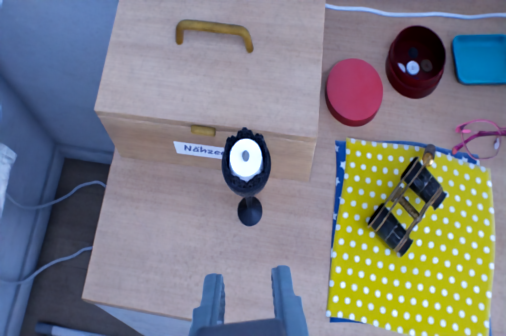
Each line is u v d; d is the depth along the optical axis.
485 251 0.571
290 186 0.609
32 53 1.033
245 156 0.465
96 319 1.309
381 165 0.611
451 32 0.675
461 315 0.548
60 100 1.192
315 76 0.536
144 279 0.577
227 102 0.529
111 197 0.614
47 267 1.361
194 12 0.571
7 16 0.937
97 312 1.315
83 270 1.355
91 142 1.374
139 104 0.533
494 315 0.548
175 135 0.555
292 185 0.609
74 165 1.462
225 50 0.552
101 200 1.421
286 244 0.585
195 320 0.226
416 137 0.624
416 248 0.575
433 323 0.546
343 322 0.552
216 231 0.593
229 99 0.530
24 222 1.295
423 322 0.547
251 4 0.571
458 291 0.557
